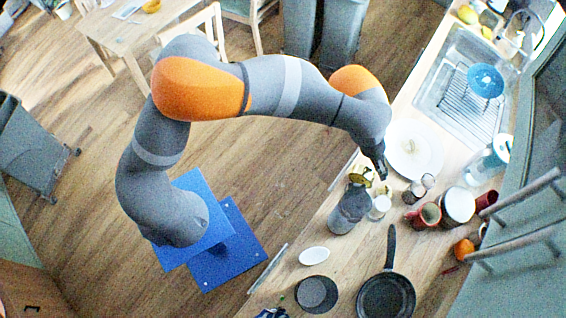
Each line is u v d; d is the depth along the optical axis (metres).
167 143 0.607
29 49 2.734
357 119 0.598
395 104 1.114
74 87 2.334
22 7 3.230
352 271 0.879
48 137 1.617
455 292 0.835
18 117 1.257
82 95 2.285
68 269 1.688
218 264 1.744
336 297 0.676
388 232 0.875
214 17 1.541
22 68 2.577
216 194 1.927
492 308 0.237
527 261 0.223
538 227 0.234
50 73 2.457
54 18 2.948
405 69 2.356
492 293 0.257
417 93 1.135
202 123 2.130
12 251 1.311
